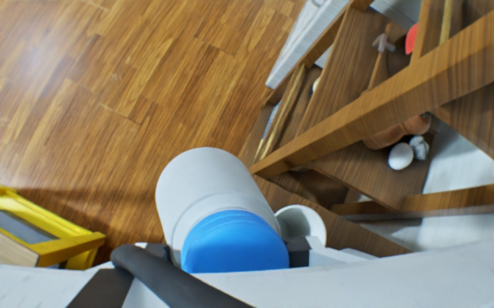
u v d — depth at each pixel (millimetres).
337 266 96
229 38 1506
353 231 561
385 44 583
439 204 531
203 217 131
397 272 87
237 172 176
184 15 1485
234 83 1473
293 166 672
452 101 295
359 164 639
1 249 519
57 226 1102
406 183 654
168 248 142
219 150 216
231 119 1444
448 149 644
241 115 1455
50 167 1268
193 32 1478
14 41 1312
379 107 344
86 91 1346
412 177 659
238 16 1534
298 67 1029
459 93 257
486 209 433
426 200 573
